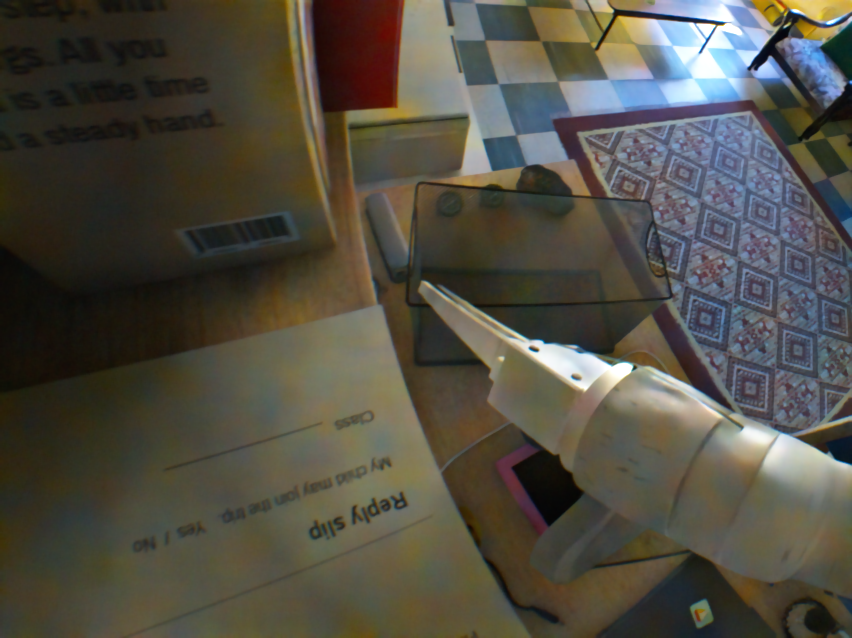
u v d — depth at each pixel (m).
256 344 0.128
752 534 0.137
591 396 0.182
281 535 0.089
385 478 0.134
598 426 0.168
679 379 0.714
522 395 0.186
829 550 0.159
